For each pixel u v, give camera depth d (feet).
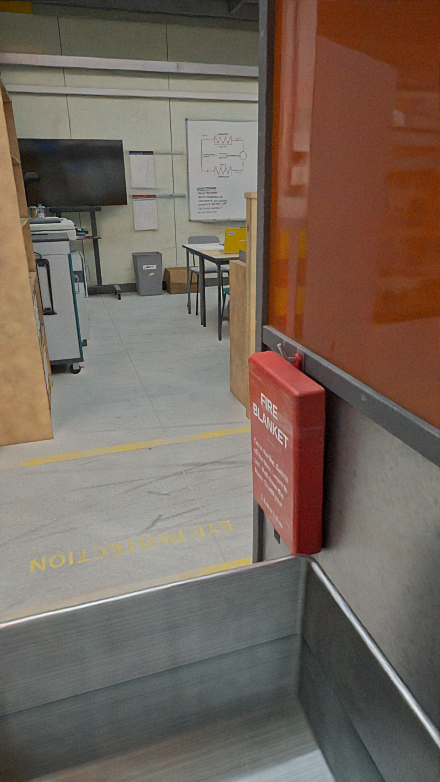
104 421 9.721
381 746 1.556
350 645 1.673
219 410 10.131
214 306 19.137
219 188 21.599
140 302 20.008
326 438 2.280
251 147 21.402
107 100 19.258
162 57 19.305
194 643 1.929
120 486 7.577
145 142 20.160
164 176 20.818
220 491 7.414
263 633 2.024
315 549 2.412
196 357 13.351
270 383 2.329
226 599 1.899
